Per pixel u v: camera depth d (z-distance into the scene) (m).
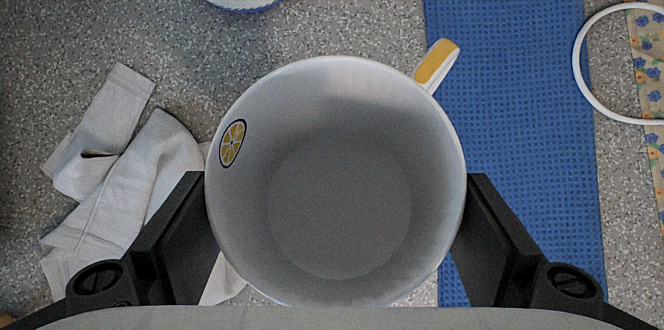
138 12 0.366
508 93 0.355
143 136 0.341
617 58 0.362
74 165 0.320
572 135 0.352
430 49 0.128
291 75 0.125
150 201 0.343
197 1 0.366
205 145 0.356
